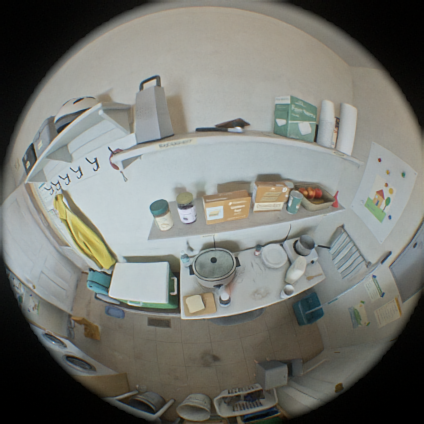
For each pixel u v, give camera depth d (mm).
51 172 335
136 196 658
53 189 399
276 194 554
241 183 717
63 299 591
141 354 652
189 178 653
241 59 287
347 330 386
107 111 234
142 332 915
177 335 973
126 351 611
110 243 865
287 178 734
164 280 811
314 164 686
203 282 774
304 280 803
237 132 386
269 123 515
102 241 838
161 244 943
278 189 538
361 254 559
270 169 683
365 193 523
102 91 241
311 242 930
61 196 415
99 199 607
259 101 441
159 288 758
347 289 628
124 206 681
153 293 722
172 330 1018
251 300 752
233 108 460
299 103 283
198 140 299
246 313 1144
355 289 530
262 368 437
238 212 561
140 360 572
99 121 322
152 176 607
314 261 919
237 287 839
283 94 409
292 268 766
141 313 1124
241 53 261
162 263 922
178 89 367
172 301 812
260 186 527
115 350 550
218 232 529
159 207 478
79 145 352
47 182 338
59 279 697
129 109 356
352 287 530
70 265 1081
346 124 308
